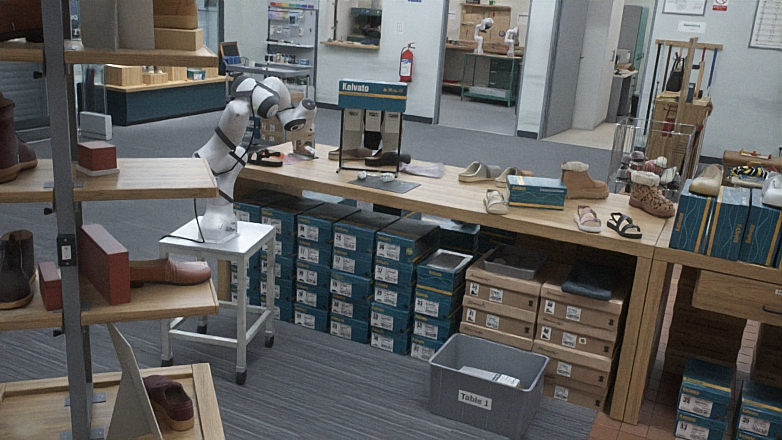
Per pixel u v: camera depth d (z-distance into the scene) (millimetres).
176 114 9294
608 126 11003
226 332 3652
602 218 3183
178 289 2101
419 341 3478
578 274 3208
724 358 3426
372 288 3557
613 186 7252
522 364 3157
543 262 3343
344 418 2983
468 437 2911
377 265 3475
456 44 13220
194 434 2137
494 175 3721
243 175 3673
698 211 2764
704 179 2799
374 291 3532
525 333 3219
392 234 3425
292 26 10722
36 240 4728
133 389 2056
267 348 3519
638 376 3013
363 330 3606
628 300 3283
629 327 2981
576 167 3407
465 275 3484
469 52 13525
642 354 2984
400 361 3481
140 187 1864
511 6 12984
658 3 8518
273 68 7678
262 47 11077
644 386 3072
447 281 3343
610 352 3079
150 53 1768
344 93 3586
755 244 2713
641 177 3328
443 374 2976
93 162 1933
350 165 3847
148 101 8754
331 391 3178
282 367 3352
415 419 3010
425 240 3472
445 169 3904
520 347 3231
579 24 9896
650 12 13652
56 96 1742
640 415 3156
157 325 3677
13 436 2071
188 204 5716
